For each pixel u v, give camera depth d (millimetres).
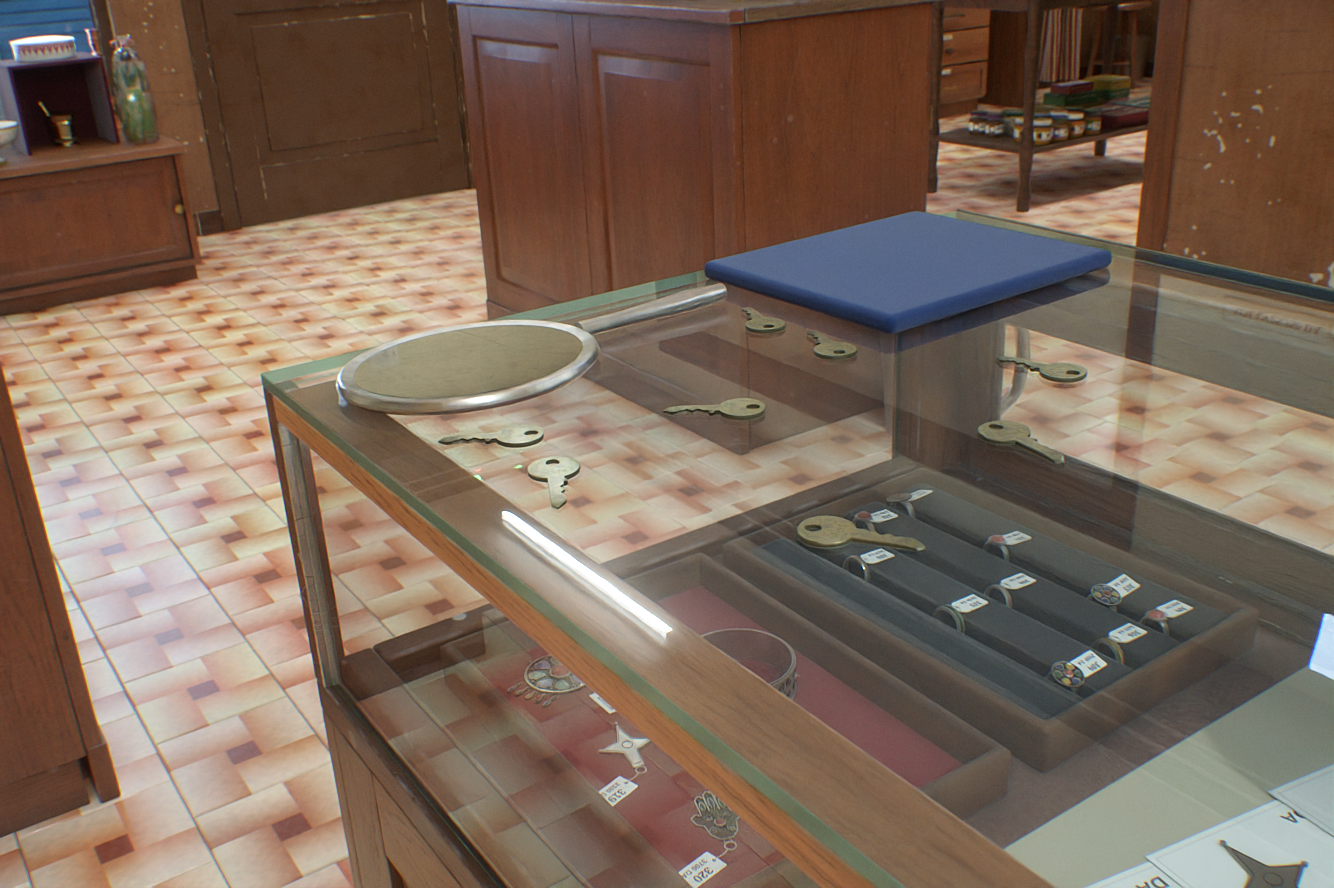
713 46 2420
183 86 4653
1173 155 3407
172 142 4096
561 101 2956
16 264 3918
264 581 2290
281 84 4852
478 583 507
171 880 1584
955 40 6291
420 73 5155
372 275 4200
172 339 3657
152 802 1727
